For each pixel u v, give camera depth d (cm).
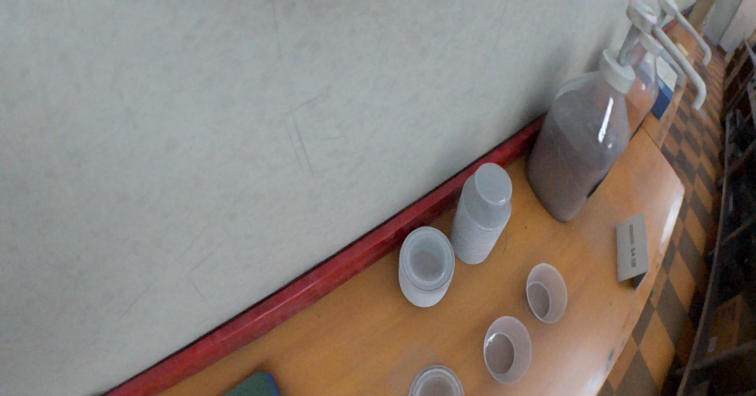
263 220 21.5
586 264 34.2
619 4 34.1
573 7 26.9
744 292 82.0
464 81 25.0
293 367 29.6
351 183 25.3
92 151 9.3
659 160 43.4
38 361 10.9
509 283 33.8
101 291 14.0
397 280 34.7
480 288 33.8
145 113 10.7
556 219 37.9
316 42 14.9
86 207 10.3
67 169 8.4
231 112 14.3
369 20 15.8
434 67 21.6
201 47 11.0
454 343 30.7
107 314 15.5
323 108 18.3
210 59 11.7
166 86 10.9
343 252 31.8
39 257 8.5
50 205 8.2
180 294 20.5
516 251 35.9
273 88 15.1
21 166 5.9
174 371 24.7
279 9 12.4
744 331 55.3
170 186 14.2
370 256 33.6
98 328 15.4
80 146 8.6
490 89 28.4
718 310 79.0
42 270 9.0
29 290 8.4
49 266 9.4
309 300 32.1
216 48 11.6
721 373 61.3
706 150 172.2
